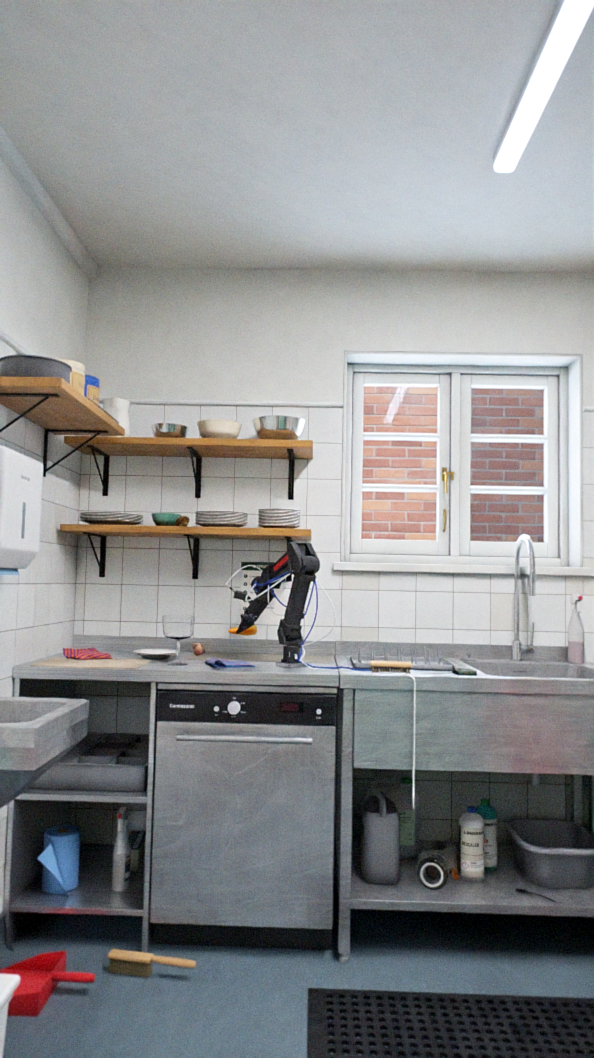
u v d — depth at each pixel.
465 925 2.644
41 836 2.679
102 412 2.474
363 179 2.428
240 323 3.126
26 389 2.107
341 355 3.107
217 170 2.394
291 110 2.080
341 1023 2.019
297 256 3.013
